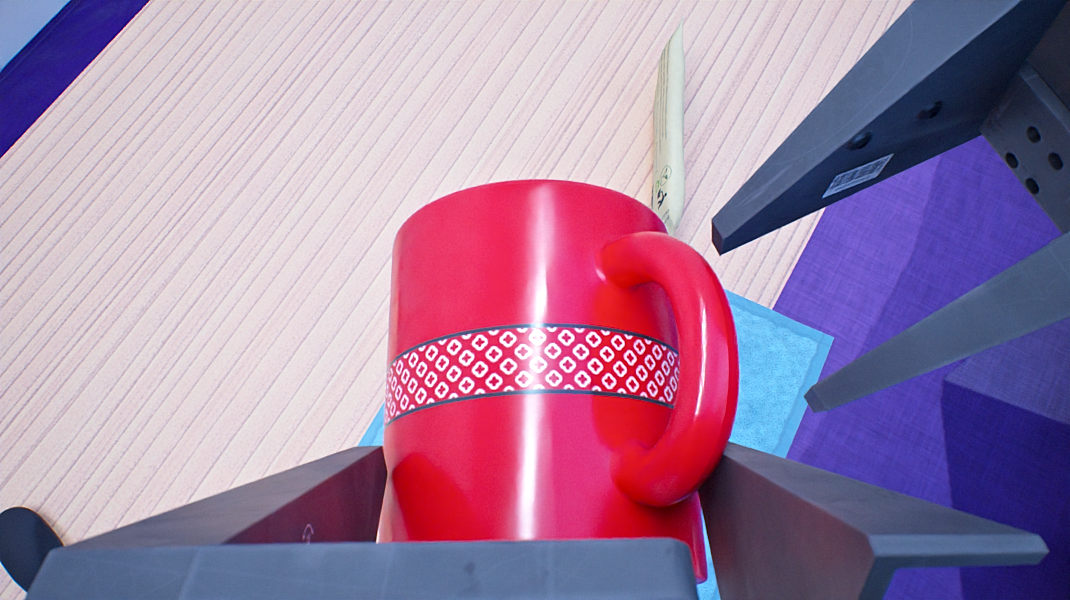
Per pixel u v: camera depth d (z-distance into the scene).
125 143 0.589
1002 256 0.516
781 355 0.498
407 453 0.183
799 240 0.526
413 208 0.553
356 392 0.505
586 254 0.191
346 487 0.149
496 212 0.195
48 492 0.493
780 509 0.121
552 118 0.574
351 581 0.080
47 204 0.573
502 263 0.189
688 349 0.157
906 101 0.170
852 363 0.175
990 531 0.090
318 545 0.084
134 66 0.616
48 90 0.616
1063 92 0.177
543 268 0.187
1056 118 0.178
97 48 0.629
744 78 0.577
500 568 0.081
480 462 0.171
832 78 0.572
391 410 0.196
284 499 0.117
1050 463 0.465
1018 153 0.194
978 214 0.528
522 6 0.615
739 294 0.514
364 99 0.591
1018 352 0.491
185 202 0.567
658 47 0.592
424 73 0.596
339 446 0.493
